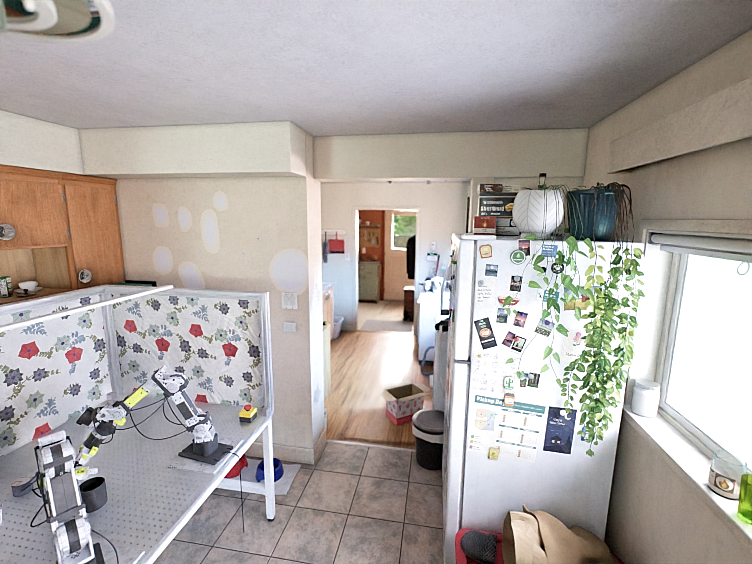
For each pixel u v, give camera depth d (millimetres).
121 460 1630
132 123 2119
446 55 1203
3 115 1882
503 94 1571
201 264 2555
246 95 1615
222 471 1585
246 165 2118
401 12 955
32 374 1761
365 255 7896
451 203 5199
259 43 1132
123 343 2175
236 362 2064
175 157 2186
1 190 1893
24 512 1339
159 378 1590
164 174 2274
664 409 1530
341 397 3648
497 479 1644
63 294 1856
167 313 2088
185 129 2146
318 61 1258
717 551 1073
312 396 2600
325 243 5519
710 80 1172
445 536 1743
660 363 1547
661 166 1415
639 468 1487
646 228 1483
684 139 1139
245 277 2513
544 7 927
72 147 2240
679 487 1246
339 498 2332
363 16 975
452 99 1643
